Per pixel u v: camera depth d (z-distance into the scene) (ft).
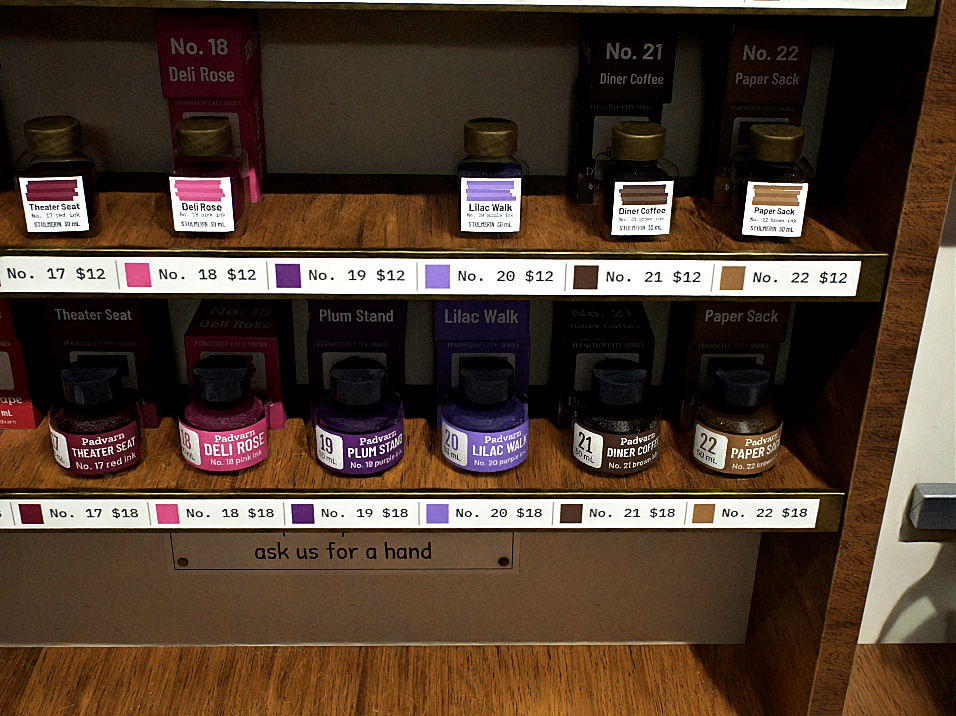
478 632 3.036
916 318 2.118
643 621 3.033
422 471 2.379
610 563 2.947
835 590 2.391
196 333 2.421
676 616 3.028
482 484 2.342
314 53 2.359
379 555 2.906
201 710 2.833
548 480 2.358
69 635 3.006
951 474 2.853
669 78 2.180
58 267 2.044
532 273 2.072
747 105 2.243
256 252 2.042
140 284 2.063
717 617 3.033
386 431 2.312
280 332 2.442
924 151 1.977
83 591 2.945
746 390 2.307
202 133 2.058
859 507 2.300
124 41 2.339
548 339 2.660
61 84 2.374
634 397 2.316
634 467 2.348
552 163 2.475
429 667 2.977
